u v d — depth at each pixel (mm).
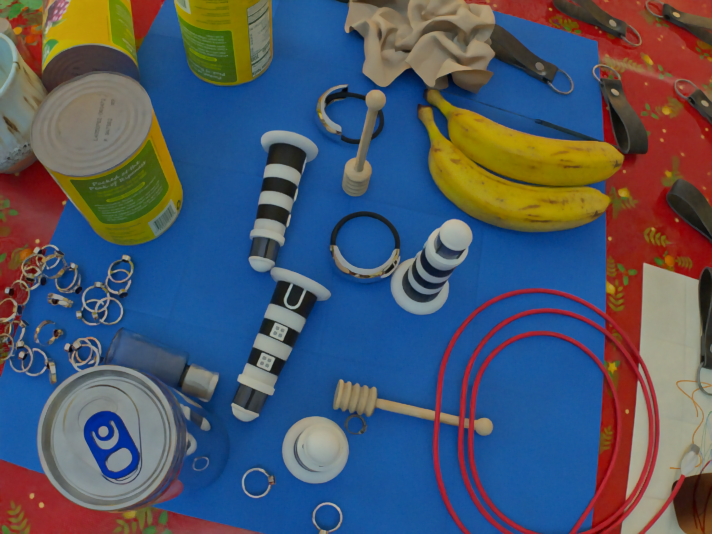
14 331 339
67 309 348
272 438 335
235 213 388
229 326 358
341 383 334
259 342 332
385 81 441
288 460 326
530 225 383
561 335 378
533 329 382
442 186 395
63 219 371
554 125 432
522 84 465
